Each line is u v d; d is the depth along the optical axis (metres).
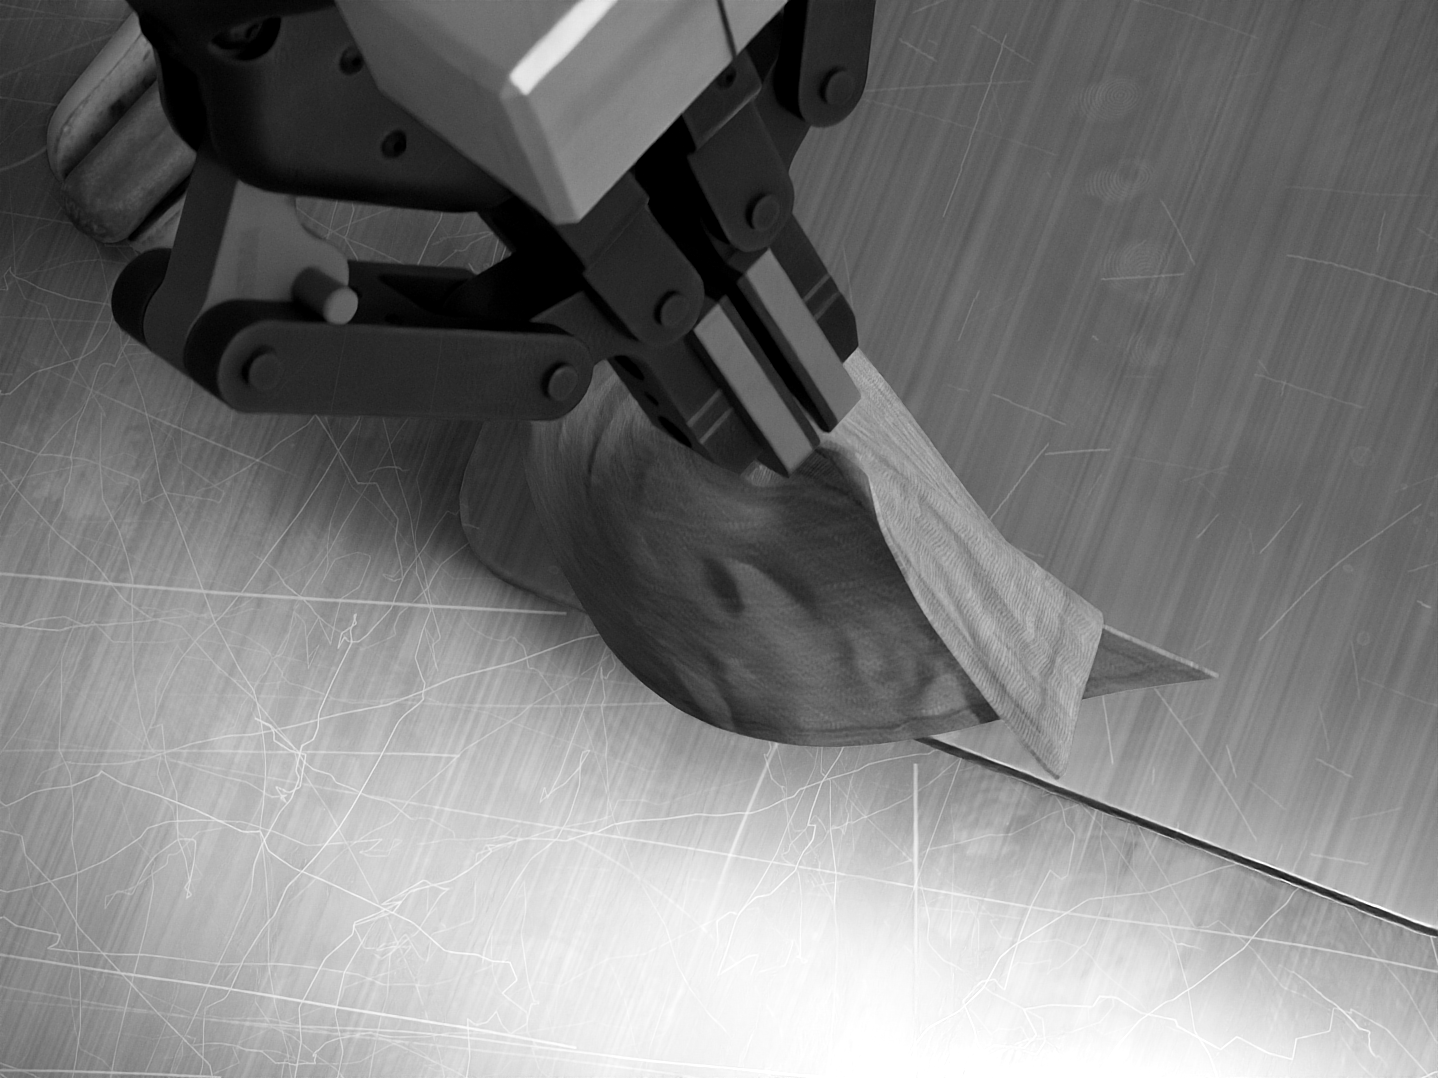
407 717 0.790
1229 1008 0.780
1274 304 0.780
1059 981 0.781
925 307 0.781
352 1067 0.781
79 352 0.801
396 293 0.451
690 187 0.464
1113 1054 0.779
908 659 0.597
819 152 0.786
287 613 0.794
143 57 0.781
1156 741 0.769
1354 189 0.783
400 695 0.791
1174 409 0.778
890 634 0.587
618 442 0.567
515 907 0.785
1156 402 0.778
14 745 0.791
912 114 0.786
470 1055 0.781
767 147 0.465
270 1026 0.783
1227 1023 0.780
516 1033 0.782
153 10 0.404
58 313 0.802
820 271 0.490
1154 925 0.782
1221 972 0.781
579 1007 0.782
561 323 0.462
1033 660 0.530
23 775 0.790
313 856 0.787
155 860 0.787
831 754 0.788
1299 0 0.788
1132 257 0.782
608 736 0.789
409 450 0.797
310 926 0.785
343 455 0.798
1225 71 0.786
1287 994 0.780
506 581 0.778
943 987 0.781
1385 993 0.780
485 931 0.784
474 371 0.448
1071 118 0.786
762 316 0.480
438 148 0.430
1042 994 0.781
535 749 0.789
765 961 0.783
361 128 0.421
